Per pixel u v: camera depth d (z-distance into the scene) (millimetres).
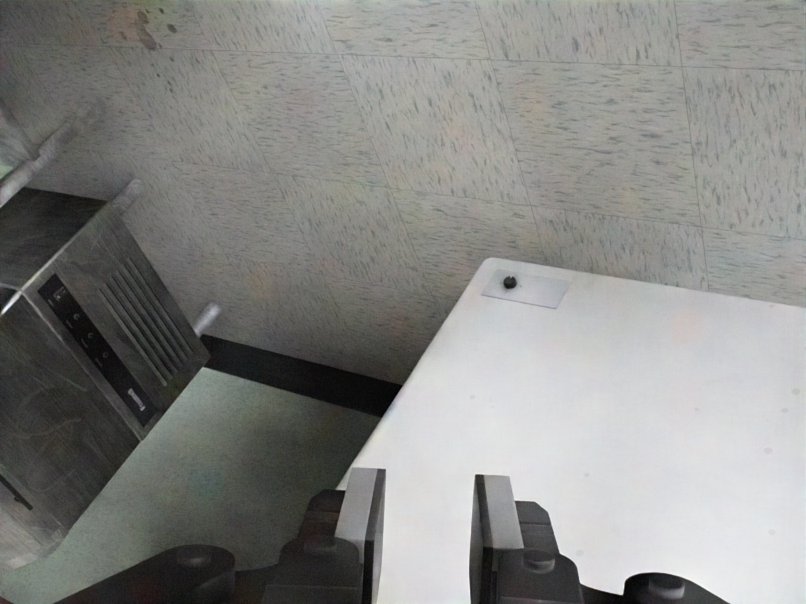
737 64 1305
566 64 1449
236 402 2600
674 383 1478
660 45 1344
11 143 2045
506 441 1495
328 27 1645
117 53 2012
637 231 1631
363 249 2086
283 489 2336
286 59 1759
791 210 1438
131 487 2492
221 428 2547
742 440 1372
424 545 1406
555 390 1538
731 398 1428
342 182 1947
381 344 2349
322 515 175
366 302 2241
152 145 2208
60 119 2332
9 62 2257
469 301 1742
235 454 2465
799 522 1261
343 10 1598
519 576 143
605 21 1360
